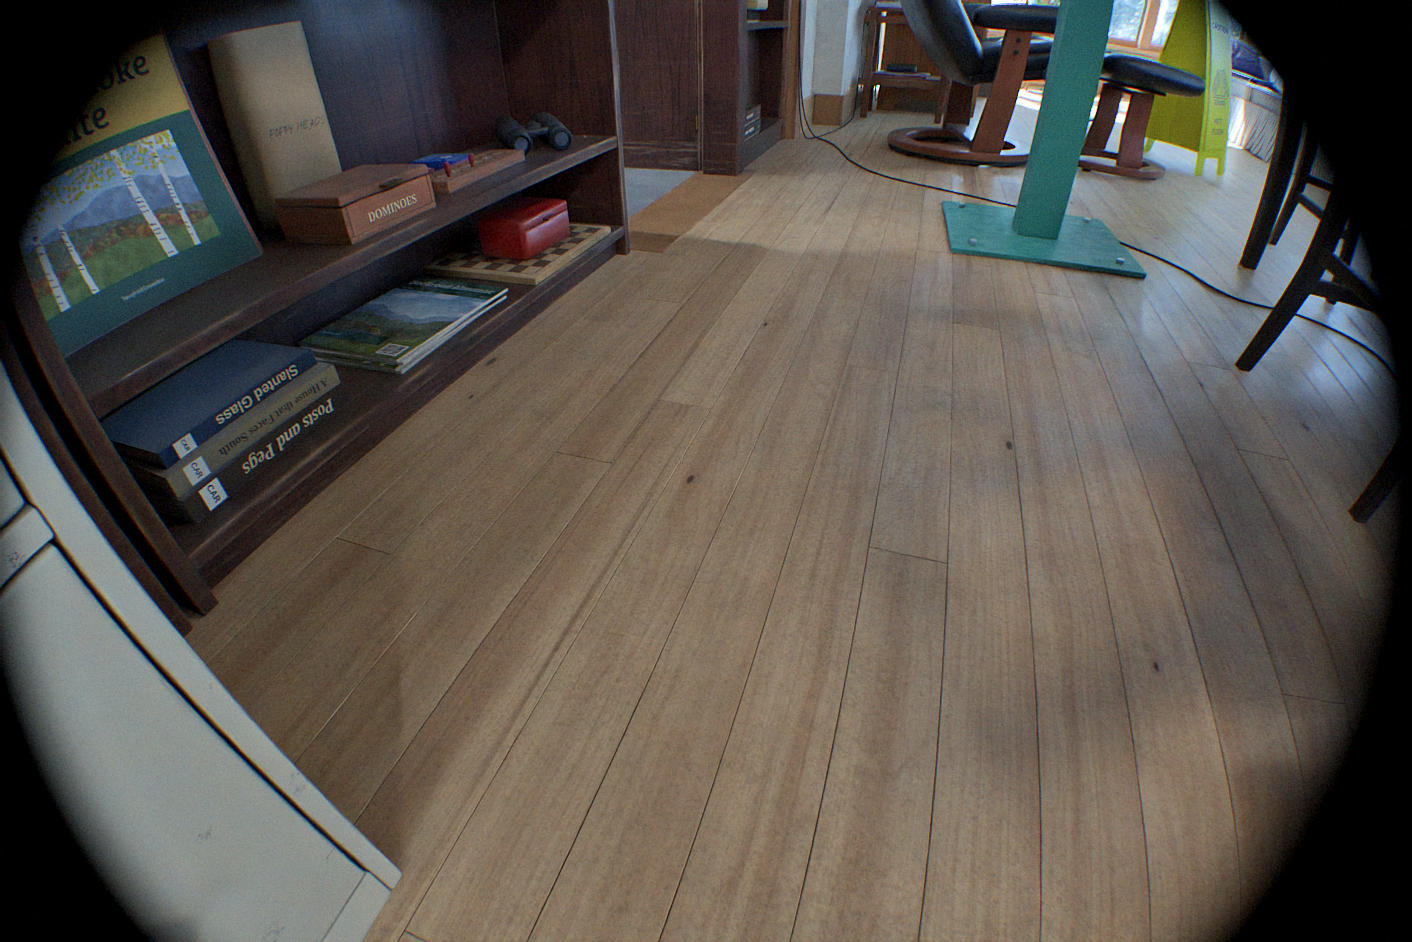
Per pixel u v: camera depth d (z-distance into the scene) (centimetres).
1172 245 152.2
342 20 84.9
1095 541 67.0
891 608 60.6
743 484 76.1
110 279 56.1
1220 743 47.2
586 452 81.9
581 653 57.1
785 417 87.7
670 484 76.3
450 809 45.7
